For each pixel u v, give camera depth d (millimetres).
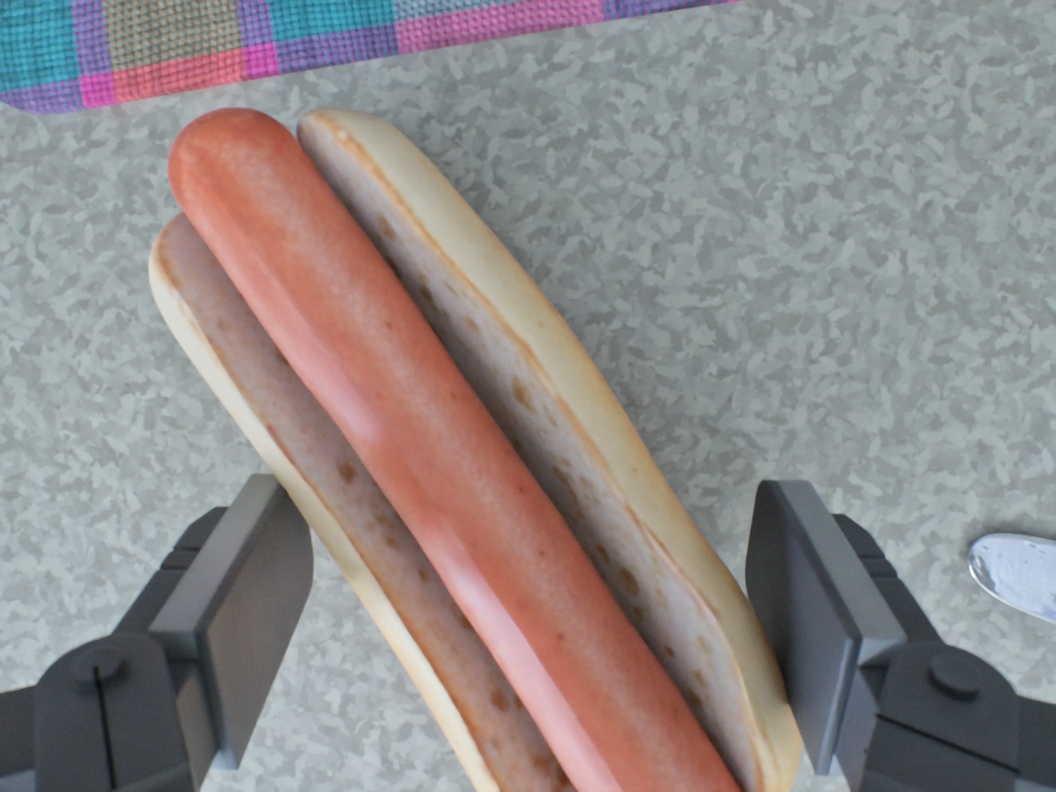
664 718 98
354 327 99
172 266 104
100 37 134
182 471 137
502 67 134
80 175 137
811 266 133
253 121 100
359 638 136
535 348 104
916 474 133
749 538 122
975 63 131
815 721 93
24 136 137
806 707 96
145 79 134
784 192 133
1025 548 130
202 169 97
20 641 138
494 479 102
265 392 107
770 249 133
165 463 137
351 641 136
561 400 104
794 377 133
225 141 97
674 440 134
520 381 109
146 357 137
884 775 66
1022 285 132
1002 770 66
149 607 92
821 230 132
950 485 133
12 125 137
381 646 136
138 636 80
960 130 131
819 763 91
